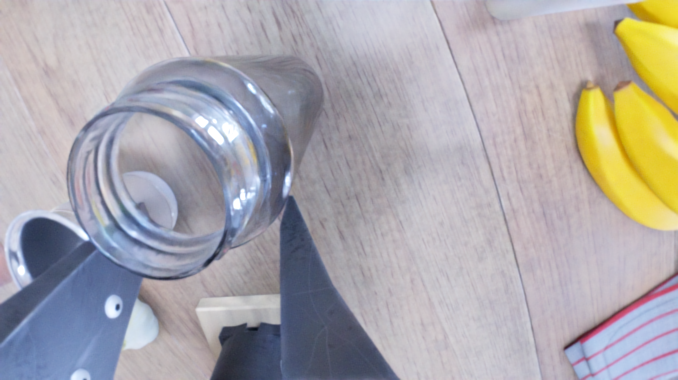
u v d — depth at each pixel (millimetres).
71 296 71
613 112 180
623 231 235
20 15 194
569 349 272
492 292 258
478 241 242
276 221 243
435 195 231
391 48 200
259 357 224
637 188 188
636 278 250
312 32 198
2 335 54
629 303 260
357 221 240
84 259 76
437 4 189
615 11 181
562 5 121
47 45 202
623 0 90
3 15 194
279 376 218
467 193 230
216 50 204
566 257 245
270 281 261
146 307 263
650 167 162
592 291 255
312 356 51
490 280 254
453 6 189
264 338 240
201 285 266
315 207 238
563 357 282
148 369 307
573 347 271
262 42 201
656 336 264
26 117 222
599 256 244
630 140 166
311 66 206
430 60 201
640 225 233
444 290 258
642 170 168
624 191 192
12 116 221
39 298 64
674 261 244
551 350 279
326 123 217
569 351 273
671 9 135
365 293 261
